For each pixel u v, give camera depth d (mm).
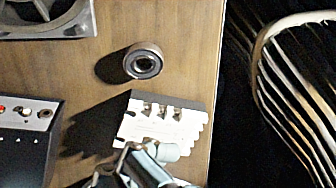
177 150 197
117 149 386
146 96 341
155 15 304
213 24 322
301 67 475
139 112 324
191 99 368
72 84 326
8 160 296
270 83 528
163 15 306
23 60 302
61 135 358
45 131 288
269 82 531
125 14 298
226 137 1770
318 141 418
